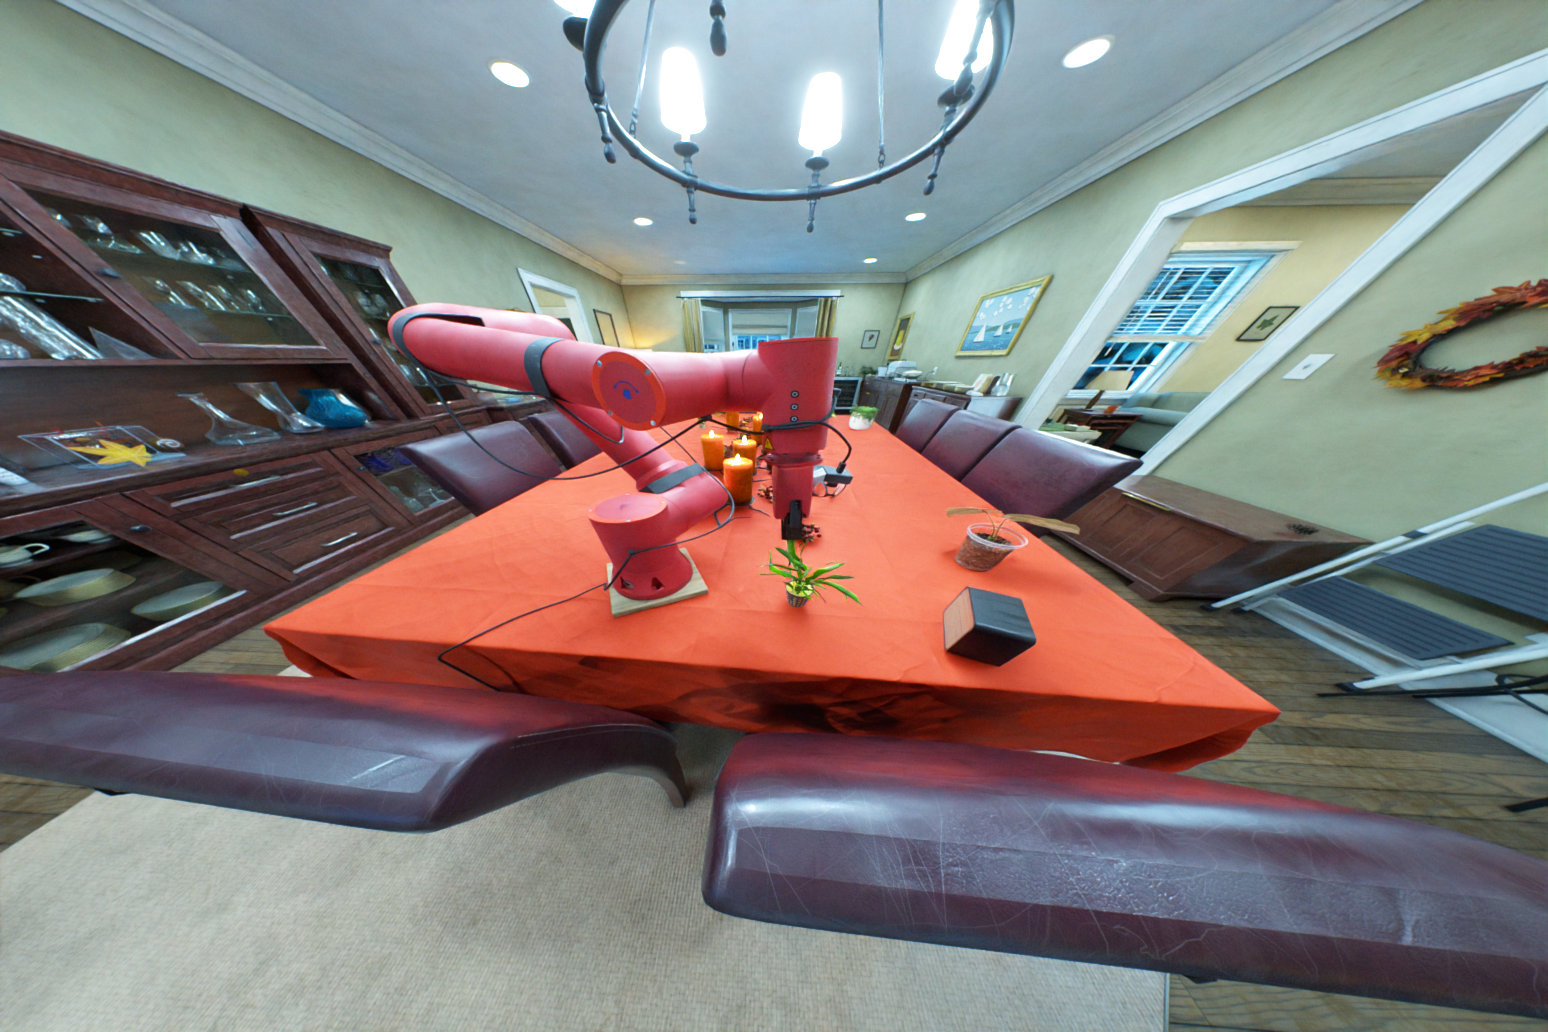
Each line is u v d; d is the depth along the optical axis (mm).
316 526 1455
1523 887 130
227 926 602
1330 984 112
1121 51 1372
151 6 1193
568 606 526
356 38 1322
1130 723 433
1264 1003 535
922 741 309
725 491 598
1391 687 1050
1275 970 114
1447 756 868
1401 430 1082
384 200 2016
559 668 486
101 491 978
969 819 149
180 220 1150
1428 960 114
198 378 1366
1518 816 754
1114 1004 531
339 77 1506
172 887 647
